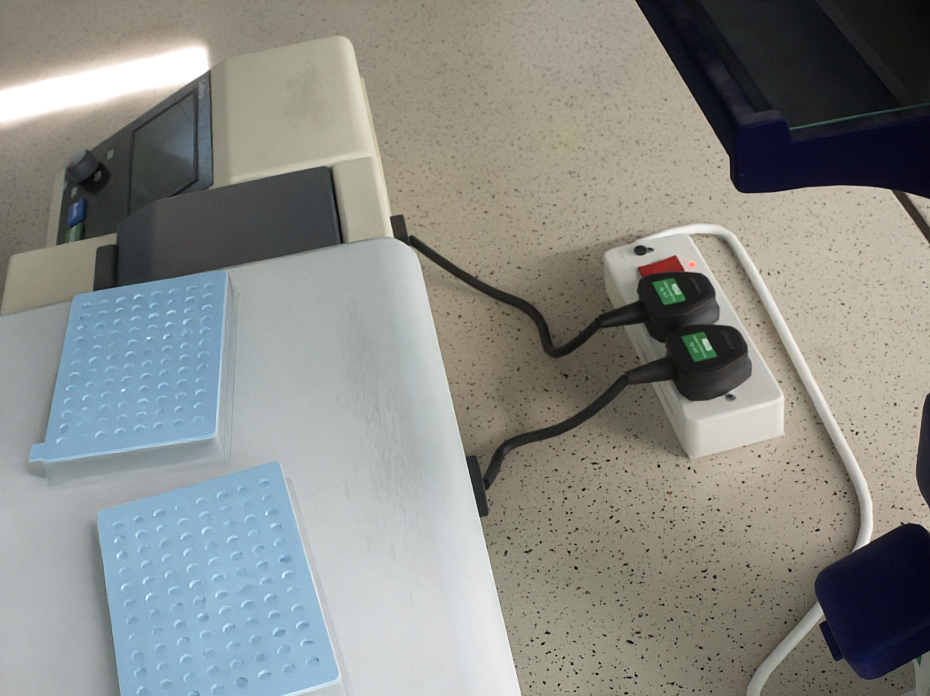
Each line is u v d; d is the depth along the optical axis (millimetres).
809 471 817
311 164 920
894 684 696
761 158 400
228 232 868
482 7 1317
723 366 819
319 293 714
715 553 779
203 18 1379
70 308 732
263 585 549
